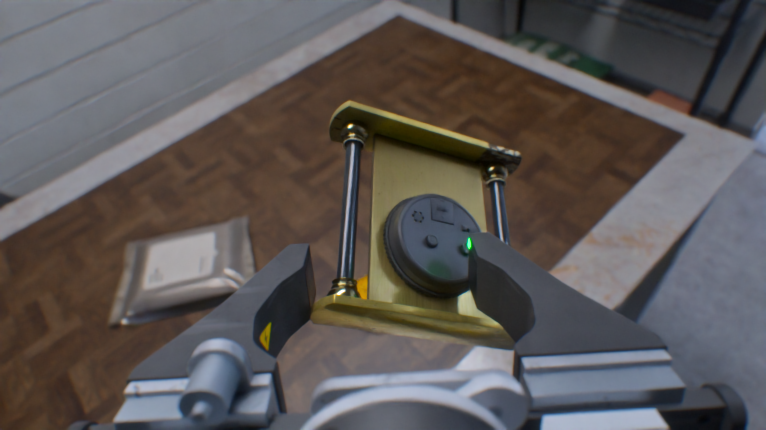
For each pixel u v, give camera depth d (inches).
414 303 8.17
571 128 30.79
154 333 24.66
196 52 47.37
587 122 30.98
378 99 35.45
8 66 37.92
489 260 7.15
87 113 43.63
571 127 30.86
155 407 4.99
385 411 3.86
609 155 28.83
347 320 7.75
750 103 60.40
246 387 5.11
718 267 55.37
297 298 7.34
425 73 36.88
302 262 7.44
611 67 68.89
